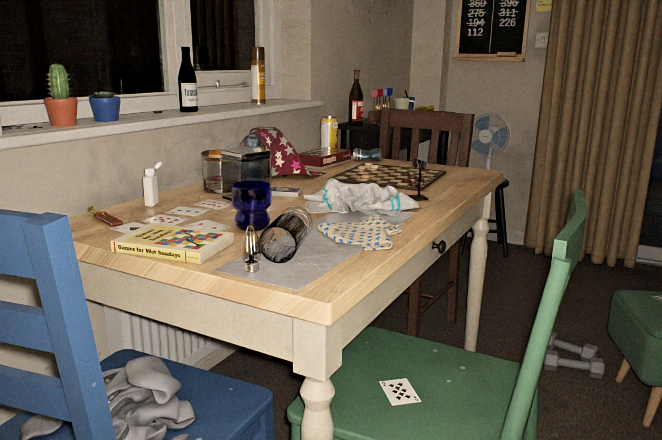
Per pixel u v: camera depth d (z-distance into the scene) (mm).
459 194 1586
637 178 3132
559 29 3006
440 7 3311
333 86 2646
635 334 1778
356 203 1435
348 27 2694
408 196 1425
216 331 1060
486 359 1306
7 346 1378
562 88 3208
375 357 1308
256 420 1145
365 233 1189
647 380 1711
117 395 1030
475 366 1276
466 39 3407
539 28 3212
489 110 3453
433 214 1379
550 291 827
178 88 1969
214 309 1049
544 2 3167
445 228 1385
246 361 2146
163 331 1720
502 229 3286
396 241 1172
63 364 694
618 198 3068
